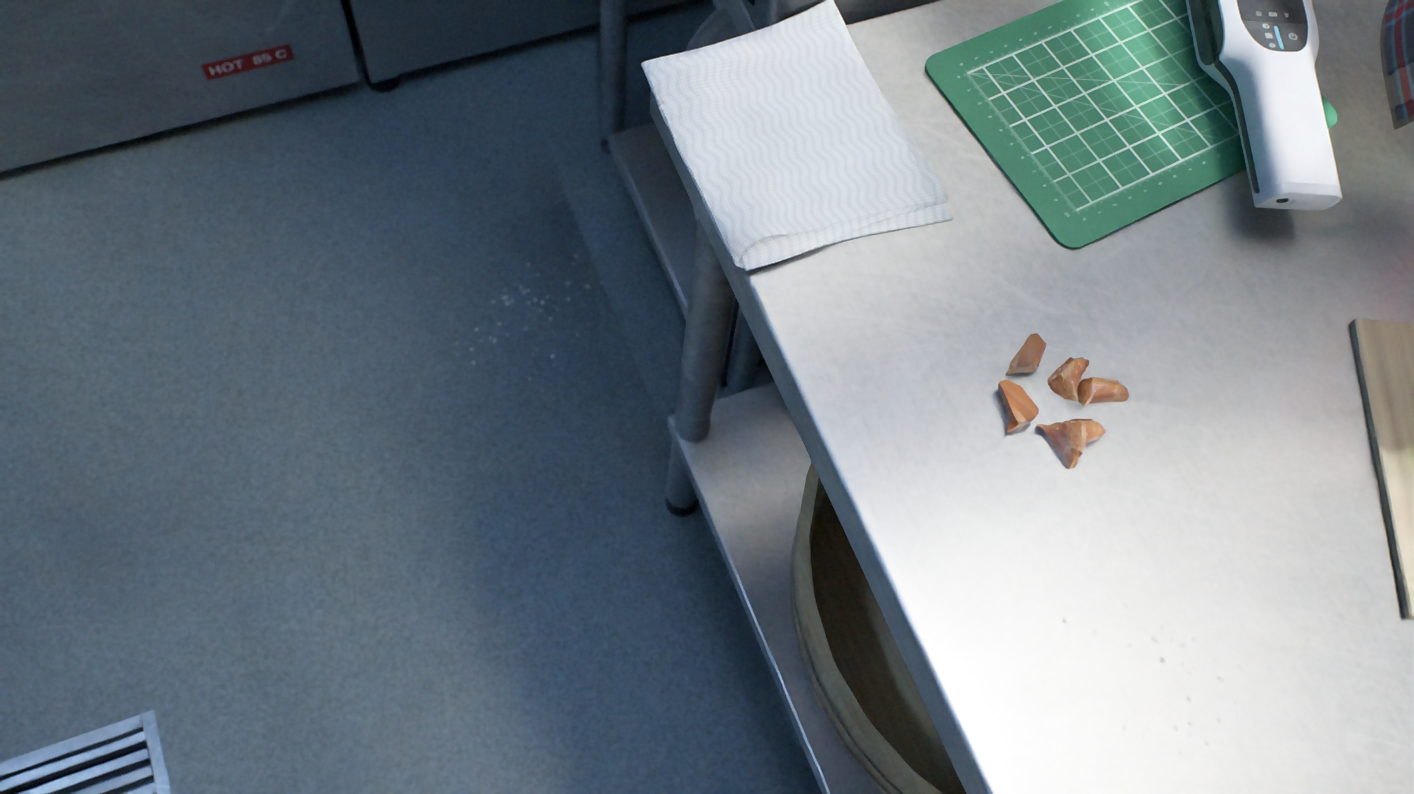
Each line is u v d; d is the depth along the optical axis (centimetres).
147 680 143.2
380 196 172.6
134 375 159.0
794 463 135.8
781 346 81.3
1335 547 77.8
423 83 181.1
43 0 146.4
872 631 126.4
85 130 165.6
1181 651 74.4
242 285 165.4
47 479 152.5
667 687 146.8
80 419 156.0
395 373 161.5
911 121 89.6
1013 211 86.9
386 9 166.7
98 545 149.4
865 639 126.0
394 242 169.6
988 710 72.1
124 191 170.2
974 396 80.6
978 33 93.5
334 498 153.8
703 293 109.4
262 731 141.7
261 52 165.2
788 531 132.4
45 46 152.0
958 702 72.2
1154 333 83.5
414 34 172.4
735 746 144.4
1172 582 76.2
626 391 162.5
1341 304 85.4
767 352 83.7
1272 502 78.8
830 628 126.2
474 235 170.9
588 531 154.2
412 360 162.4
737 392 152.6
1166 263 85.9
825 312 82.5
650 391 162.8
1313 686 74.0
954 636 73.8
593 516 155.0
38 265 164.6
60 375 158.3
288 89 172.7
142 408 157.1
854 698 113.2
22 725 140.3
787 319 82.1
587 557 152.8
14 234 166.3
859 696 123.5
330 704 143.4
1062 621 74.7
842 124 88.2
